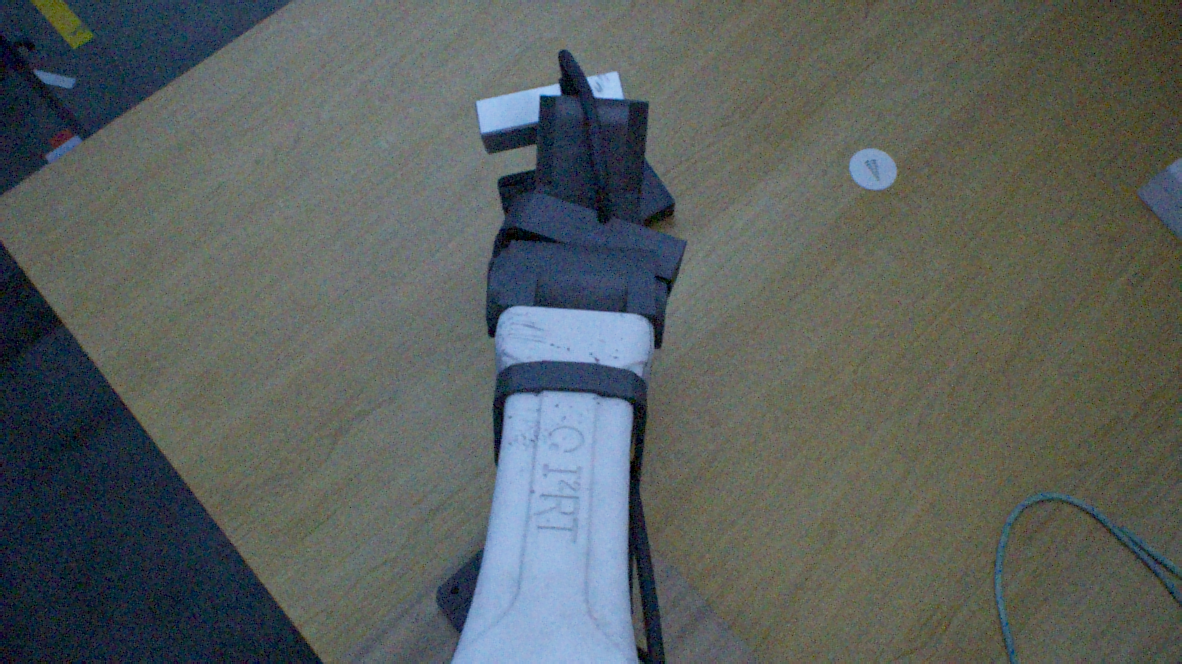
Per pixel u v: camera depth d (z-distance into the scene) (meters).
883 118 0.806
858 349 0.730
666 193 0.753
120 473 1.555
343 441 0.700
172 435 0.701
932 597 0.663
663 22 0.840
